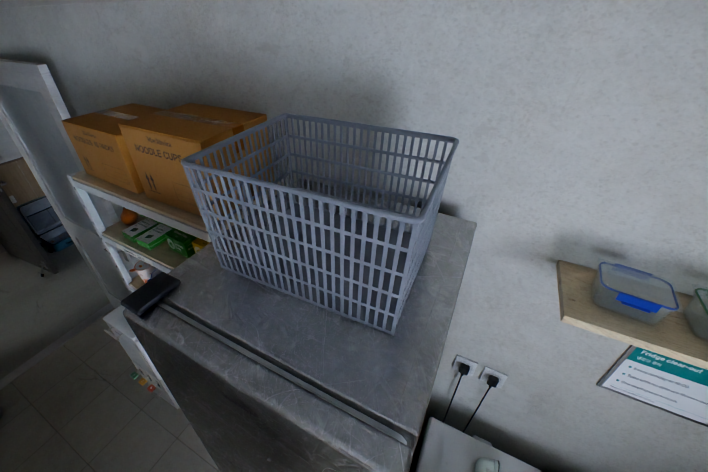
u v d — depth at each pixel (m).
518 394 1.166
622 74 0.596
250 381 0.479
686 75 0.555
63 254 3.627
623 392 0.941
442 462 1.164
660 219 0.684
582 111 0.655
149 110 1.206
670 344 0.618
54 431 2.079
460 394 1.328
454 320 1.129
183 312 0.600
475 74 0.715
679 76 0.560
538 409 1.156
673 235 0.687
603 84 0.617
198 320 0.583
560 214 0.780
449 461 1.167
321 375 0.483
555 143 0.708
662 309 0.693
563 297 0.725
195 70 1.111
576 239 0.791
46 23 1.396
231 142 0.632
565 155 0.711
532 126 0.713
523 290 0.936
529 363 1.066
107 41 1.258
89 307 2.977
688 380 0.826
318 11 0.809
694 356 0.595
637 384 0.905
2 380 2.360
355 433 0.420
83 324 2.809
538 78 0.663
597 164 0.690
